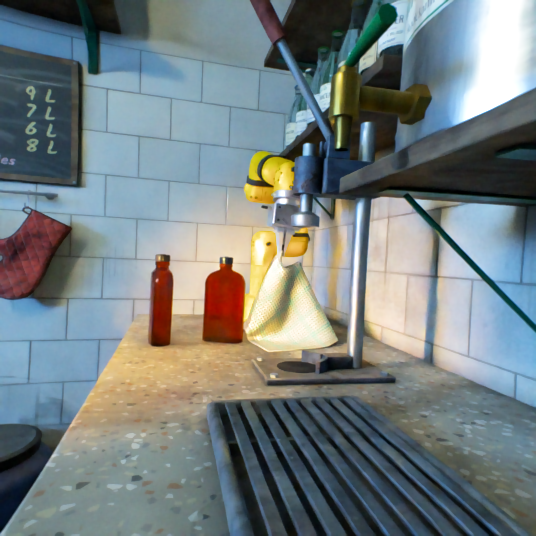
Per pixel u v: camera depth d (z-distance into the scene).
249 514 0.315
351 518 0.290
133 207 1.396
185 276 1.444
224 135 1.456
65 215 1.350
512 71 0.328
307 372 0.677
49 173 1.320
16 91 1.293
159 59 1.398
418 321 0.884
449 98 0.363
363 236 0.714
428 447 0.451
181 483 0.359
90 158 1.360
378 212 1.074
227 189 1.468
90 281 1.375
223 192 1.463
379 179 0.460
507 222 0.668
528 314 0.623
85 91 1.351
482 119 0.310
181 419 0.493
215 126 1.448
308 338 0.946
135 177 1.395
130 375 0.660
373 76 0.664
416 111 0.386
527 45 0.324
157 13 1.392
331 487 0.326
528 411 0.586
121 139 1.380
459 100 0.356
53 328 1.356
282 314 0.972
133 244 1.401
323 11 1.063
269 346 0.897
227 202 1.468
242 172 1.476
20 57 1.294
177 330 1.056
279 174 1.003
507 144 0.318
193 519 0.313
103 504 0.329
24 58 1.296
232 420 0.445
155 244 1.417
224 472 0.343
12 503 1.070
